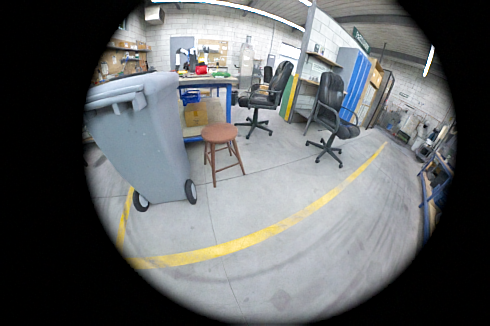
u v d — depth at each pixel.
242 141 1.518
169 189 0.588
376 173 1.352
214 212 0.713
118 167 0.330
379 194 1.014
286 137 1.792
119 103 0.210
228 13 2.862
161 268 0.289
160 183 0.529
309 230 0.700
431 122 2.256
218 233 0.595
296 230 0.697
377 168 1.463
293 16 3.056
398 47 2.059
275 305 0.277
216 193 0.849
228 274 0.396
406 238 0.502
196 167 1.016
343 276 0.394
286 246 0.593
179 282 0.271
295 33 4.388
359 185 1.130
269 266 0.474
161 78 0.357
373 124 3.347
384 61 3.544
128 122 0.291
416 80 2.499
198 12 2.389
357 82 1.912
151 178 0.478
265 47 4.341
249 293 0.324
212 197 0.810
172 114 0.560
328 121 1.233
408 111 3.140
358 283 0.329
